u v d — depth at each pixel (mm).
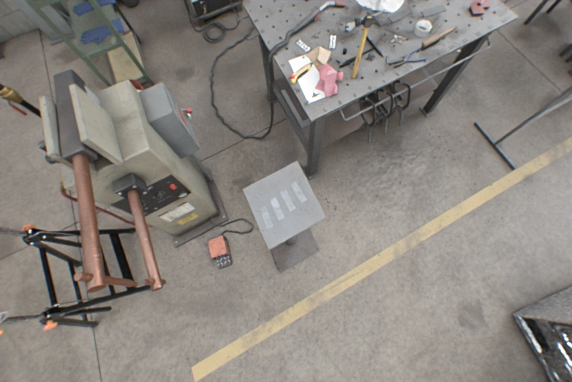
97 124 974
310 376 1686
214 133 2324
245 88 2482
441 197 2065
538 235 1945
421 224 1997
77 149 871
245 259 1947
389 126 2296
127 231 1979
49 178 2221
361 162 2187
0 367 1758
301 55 1474
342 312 1807
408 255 1923
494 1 1570
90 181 859
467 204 2039
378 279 1873
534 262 1882
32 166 2264
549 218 1986
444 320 1772
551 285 1829
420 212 2029
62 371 1740
